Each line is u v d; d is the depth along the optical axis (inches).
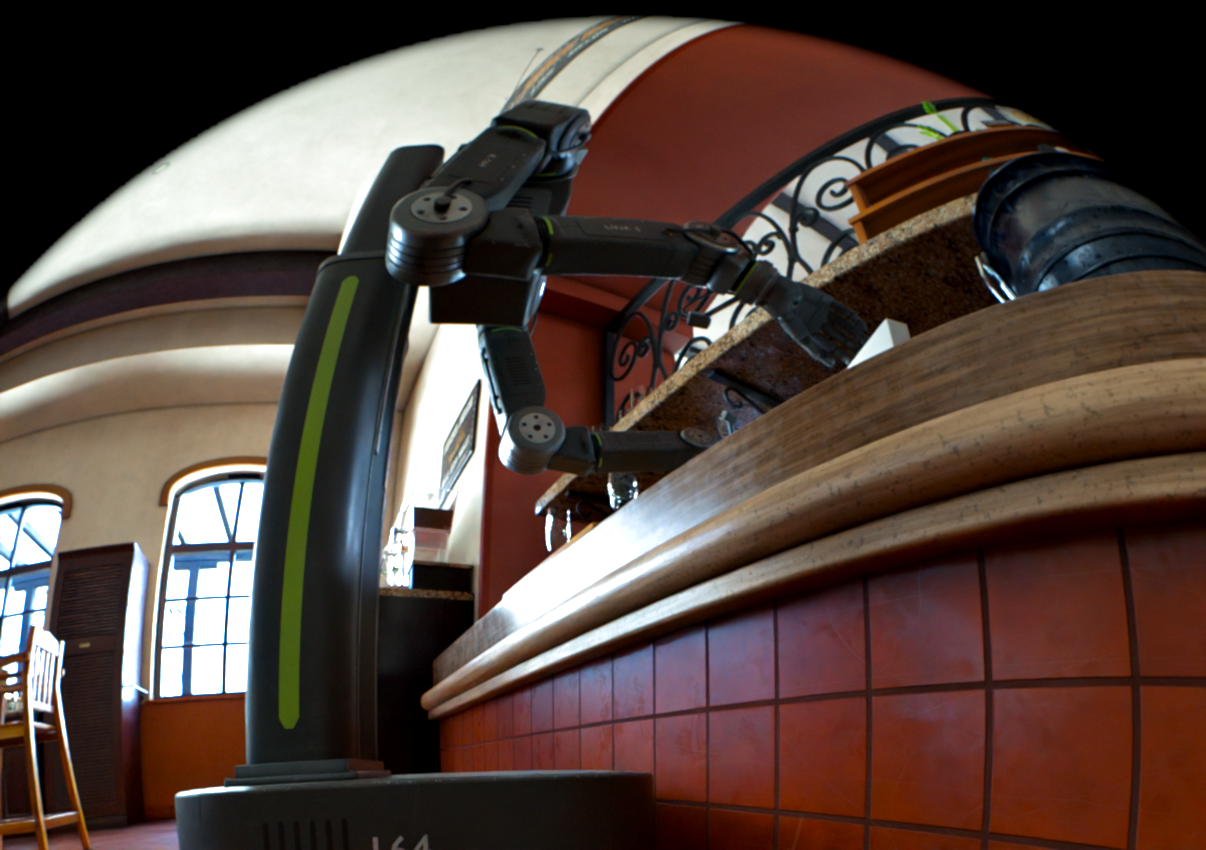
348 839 14.73
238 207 48.01
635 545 25.75
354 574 18.20
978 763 13.74
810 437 15.83
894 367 12.37
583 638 29.95
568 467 31.17
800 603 18.56
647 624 24.55
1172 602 8.39
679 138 37.33
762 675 20.66
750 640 20.97
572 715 34.98
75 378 69.64
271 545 16.17
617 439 30.82
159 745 132.89
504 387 27.41
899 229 17.07
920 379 11.80
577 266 14.62
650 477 53.57
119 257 39.24
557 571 33.61
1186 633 8.27
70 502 97.95
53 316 39.31
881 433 13.51
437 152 13.37
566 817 16.52
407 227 10.60
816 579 16.92
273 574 16.38
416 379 135.29
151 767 132.36
